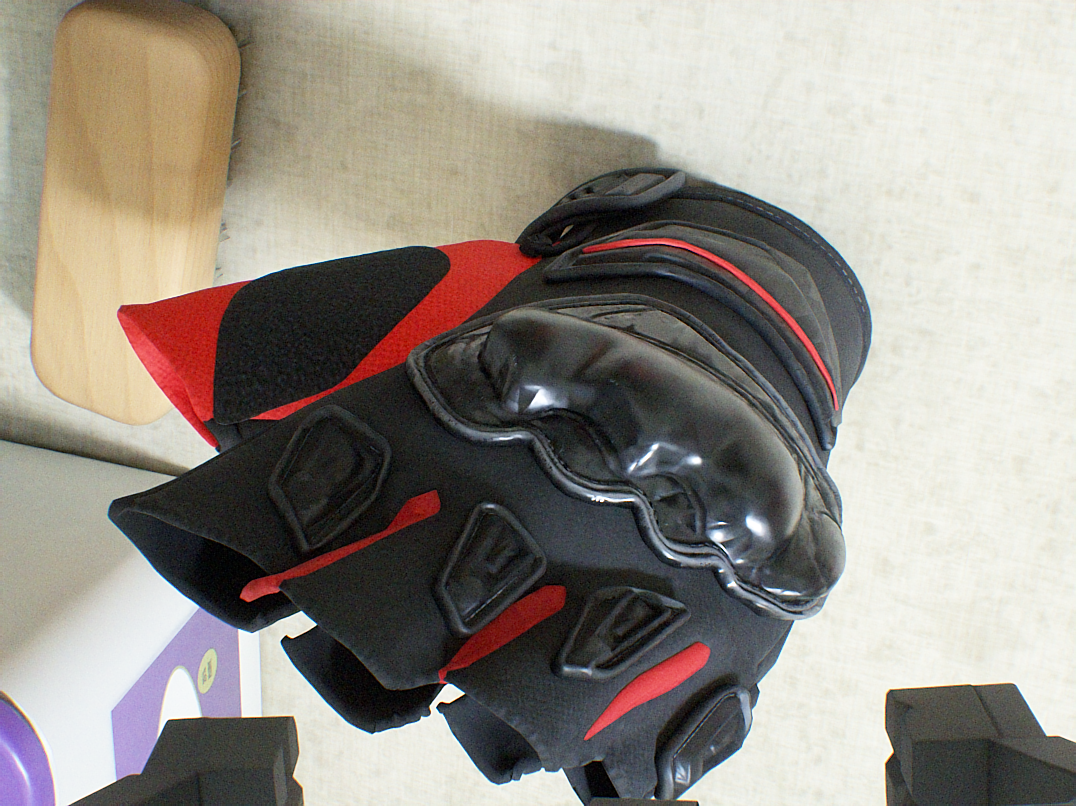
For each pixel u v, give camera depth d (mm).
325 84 451
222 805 204
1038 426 426
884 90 406
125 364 460
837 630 466
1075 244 406
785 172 422
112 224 445
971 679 459
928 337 426
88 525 480
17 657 420
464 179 449
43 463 512
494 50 433
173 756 207
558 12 424
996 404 427
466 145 445
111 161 437
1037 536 437
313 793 547
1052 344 417
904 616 458
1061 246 407
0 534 472
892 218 418
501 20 429
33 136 486
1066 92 394
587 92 430
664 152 429
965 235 414
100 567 460
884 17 400
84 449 523
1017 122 400
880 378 434
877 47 403
